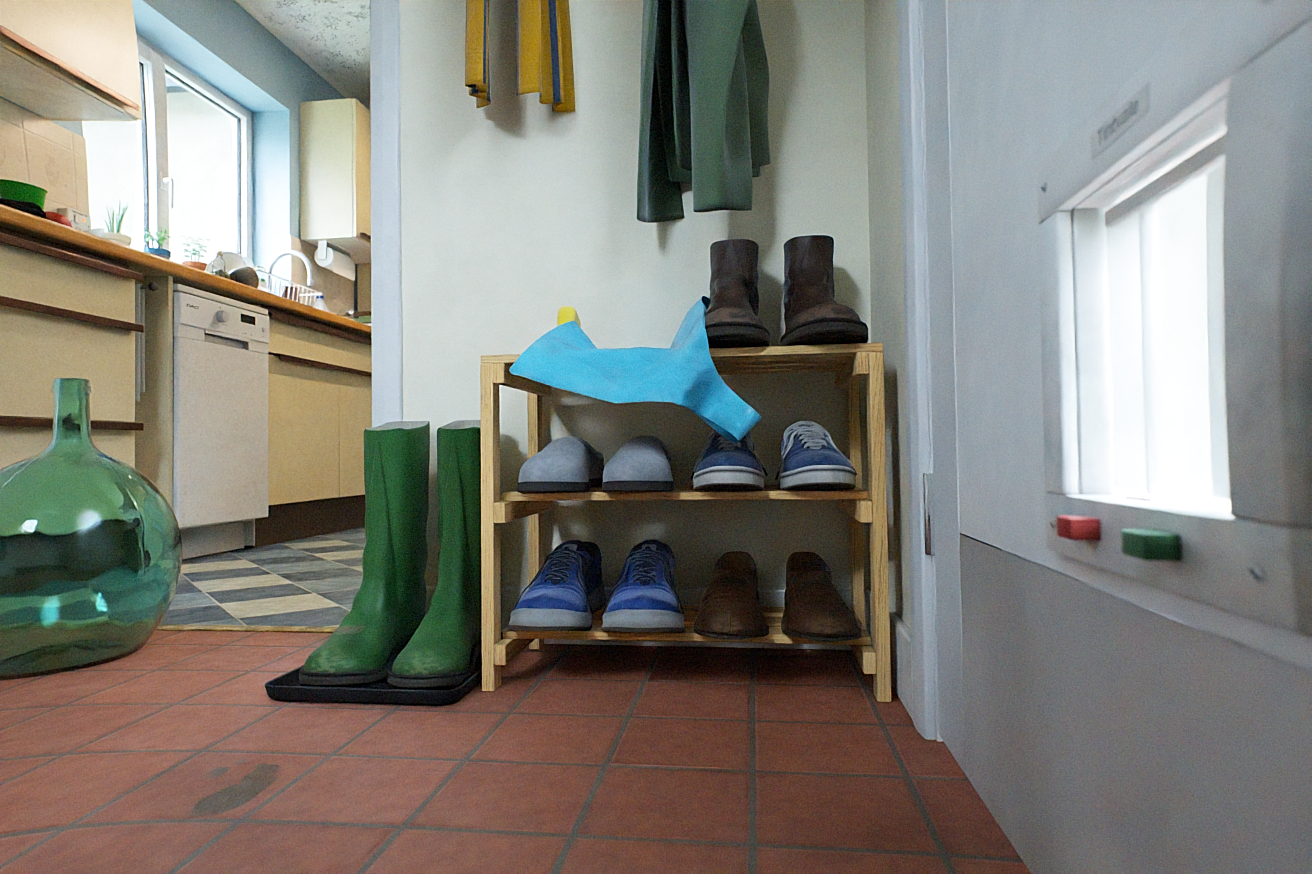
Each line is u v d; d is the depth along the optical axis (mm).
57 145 2717
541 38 1315
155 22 3262
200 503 2452
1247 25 317
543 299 1362
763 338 1027
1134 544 360
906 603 1027
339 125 4084
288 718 974
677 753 844
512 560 1357
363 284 4652
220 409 2553
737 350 1044
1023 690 589
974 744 725
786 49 1318
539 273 1364
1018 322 589
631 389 1020
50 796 791
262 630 1459
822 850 635
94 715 1012
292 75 4062
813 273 1155
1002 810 646
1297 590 287
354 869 617
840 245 1298
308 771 809
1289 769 314
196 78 3659
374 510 1220
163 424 2347
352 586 1959
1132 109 391
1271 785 324
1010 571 615
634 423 1335
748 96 1247
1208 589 333
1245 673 330
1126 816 435
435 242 1390
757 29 1269
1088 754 477
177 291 2391
